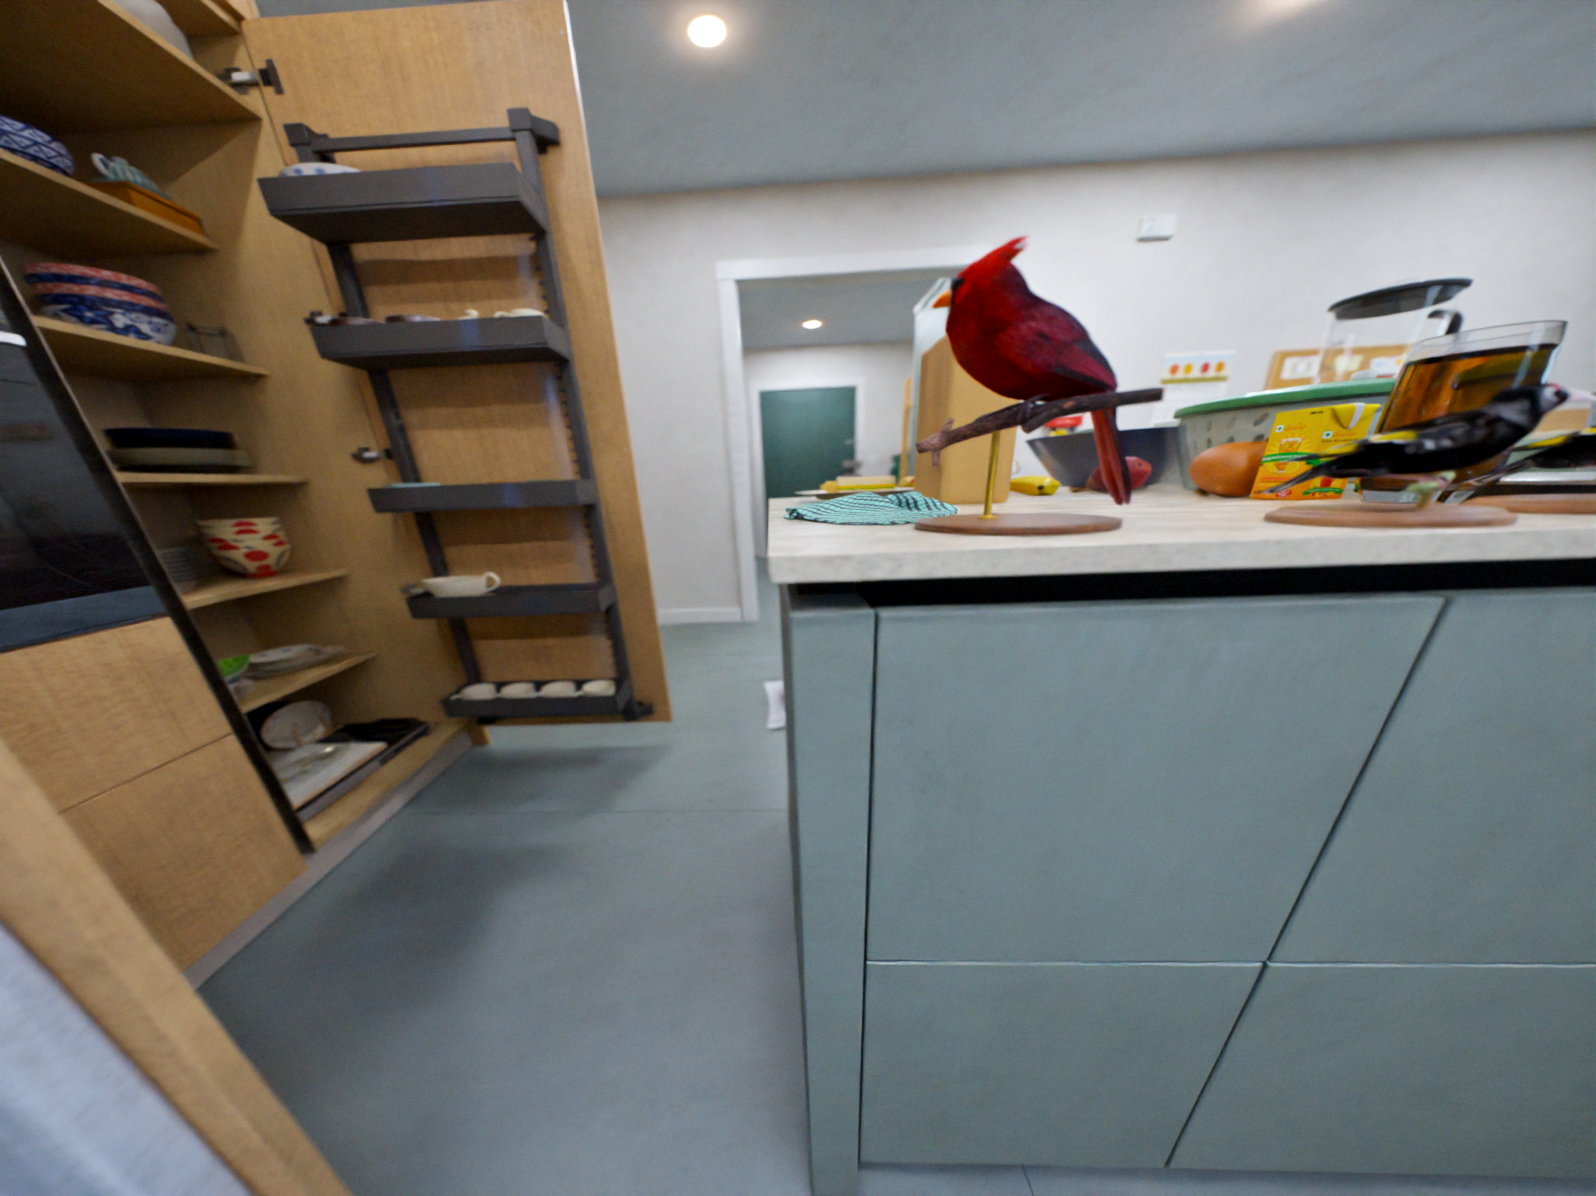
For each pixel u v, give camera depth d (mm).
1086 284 2262
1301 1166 505
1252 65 1619
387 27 952
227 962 889
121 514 766
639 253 2274
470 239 1079
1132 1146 502
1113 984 408
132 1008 254
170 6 905
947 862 363
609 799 1309
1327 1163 502
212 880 825
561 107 992
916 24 1422
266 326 1157
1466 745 311
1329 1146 490
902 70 1581
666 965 848
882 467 5128
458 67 972
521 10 940
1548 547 252
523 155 980
